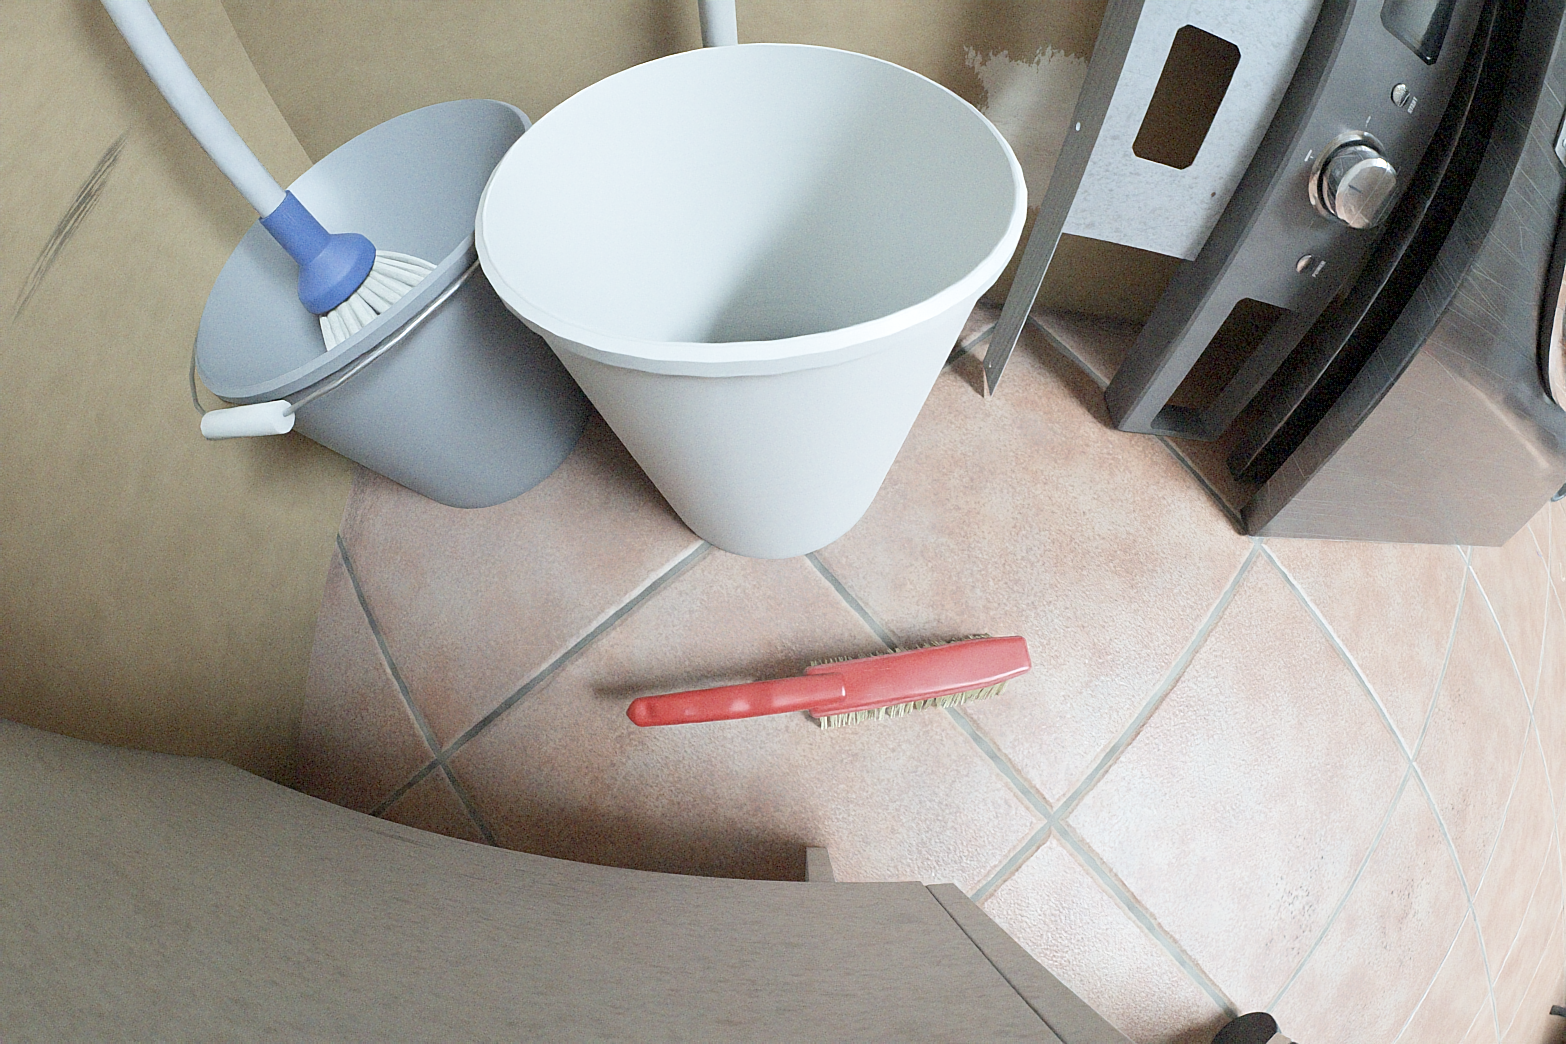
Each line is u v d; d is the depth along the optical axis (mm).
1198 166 275
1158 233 330
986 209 241
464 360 301
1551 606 433
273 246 301
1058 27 276
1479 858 313
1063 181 330
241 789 238
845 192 334
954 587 453
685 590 449
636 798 392
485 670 422
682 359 170
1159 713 414
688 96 272
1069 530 471
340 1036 71
